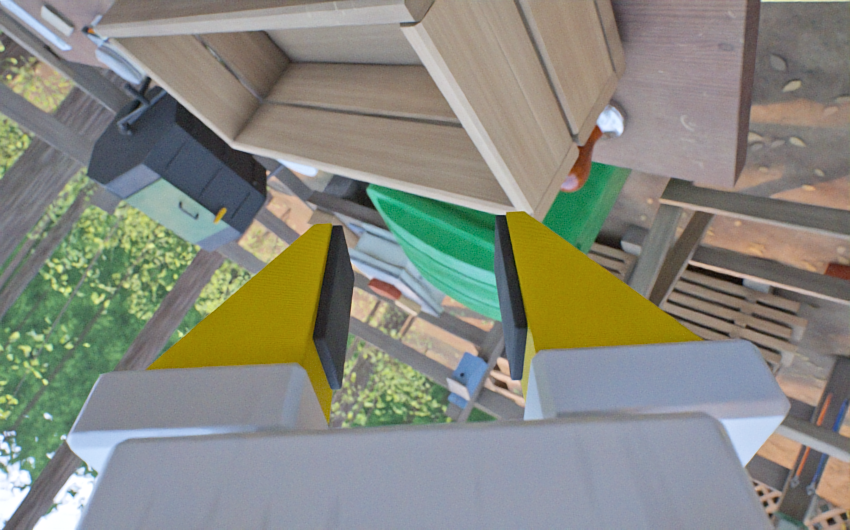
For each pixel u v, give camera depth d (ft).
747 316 6.668
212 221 8.205
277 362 0.247
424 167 1.591
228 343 0.258
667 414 0.167
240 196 8.377
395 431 0.166
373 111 1.885
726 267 5.568
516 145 1.168
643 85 1.542
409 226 3.953
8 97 7.841
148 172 7.232
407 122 1.742
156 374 0.236
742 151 1.654
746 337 6.565
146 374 0.236
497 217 0.320
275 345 0.255
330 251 0.309
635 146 1.815
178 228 8.201
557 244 0.295
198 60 2.118
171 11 1.461
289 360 0.247
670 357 0.222
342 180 11.220
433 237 3.885
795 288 5.158
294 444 0.165
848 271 5.797
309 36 2.123
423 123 1.704
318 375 0.272
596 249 8.028
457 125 1.642
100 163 7.680
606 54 1.341
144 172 7.220
